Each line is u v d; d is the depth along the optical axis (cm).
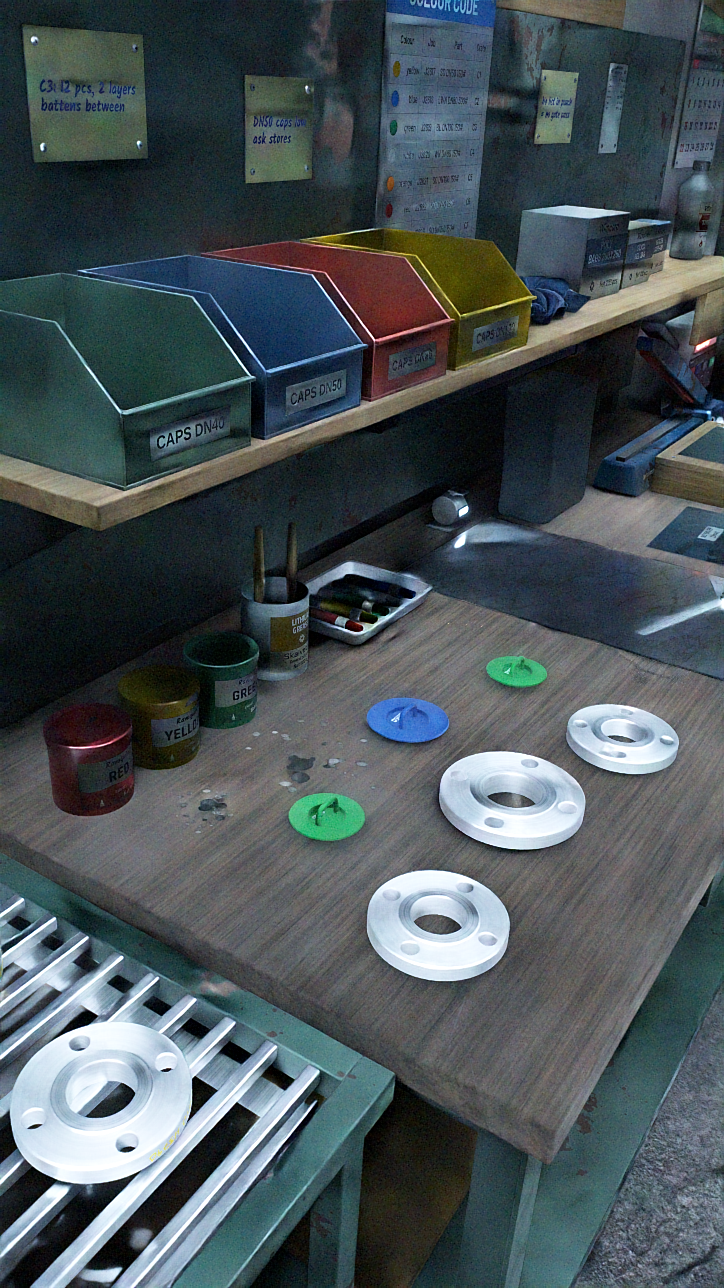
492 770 115.4
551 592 162.7
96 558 121.1
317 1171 73.8
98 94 102.3
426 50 145.4
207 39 112.2
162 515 128.4
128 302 100.5
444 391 126.1
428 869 104.3
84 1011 90.6
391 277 125.7
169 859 103.8
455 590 161.8
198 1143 80.2
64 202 103.0
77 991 87.4
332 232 140.2
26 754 118.5
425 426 177.2
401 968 91.2
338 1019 87.8
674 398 279.4
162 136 111.0
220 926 96.0
